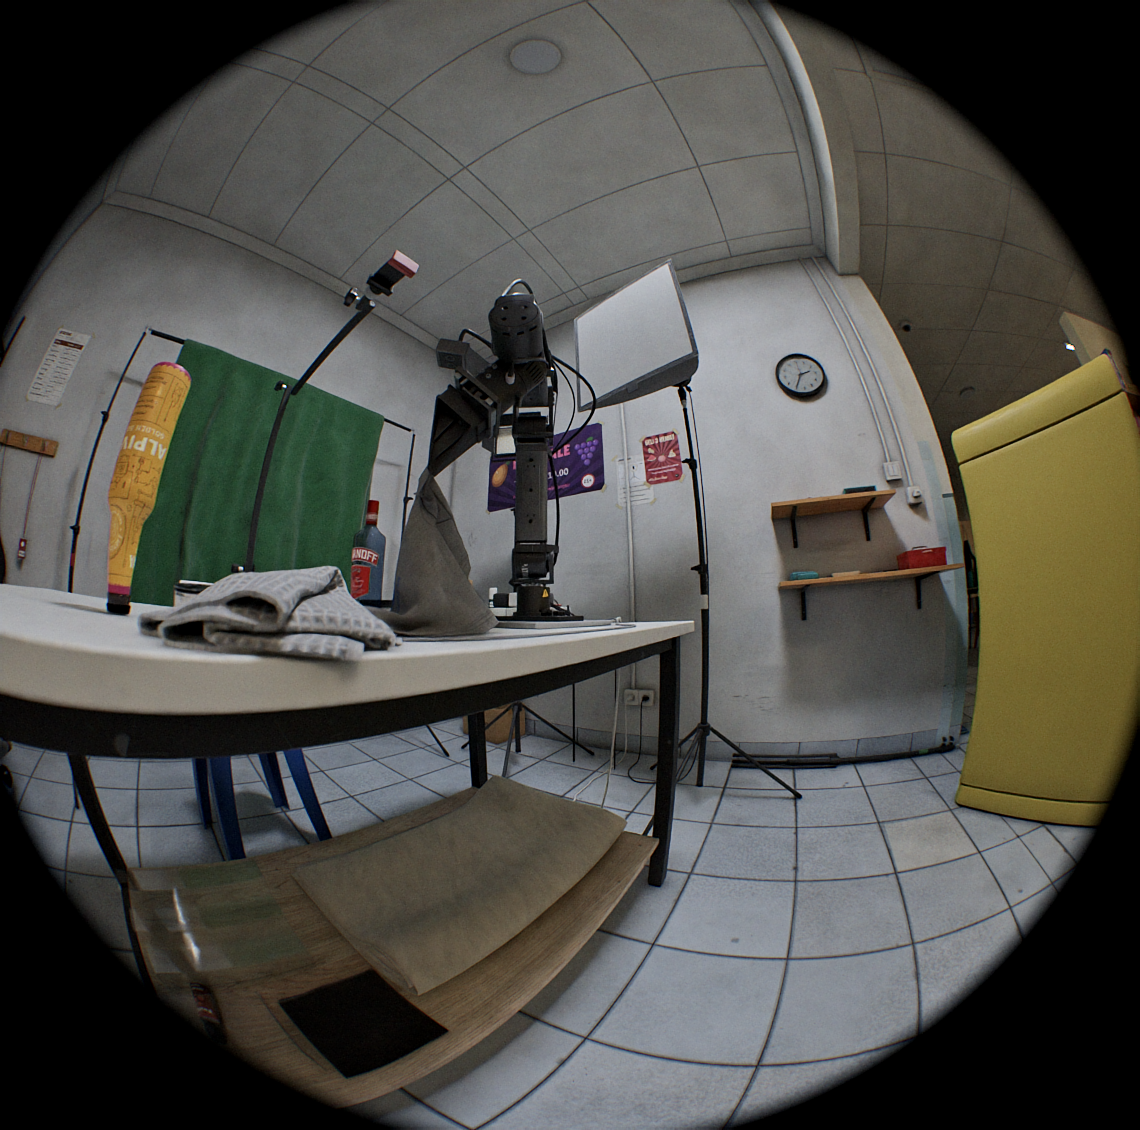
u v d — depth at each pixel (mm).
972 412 2404
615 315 1181
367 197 1166
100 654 53
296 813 847
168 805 522
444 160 1042
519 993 250
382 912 370
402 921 345
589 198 1379
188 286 884
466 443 429
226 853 485
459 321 2421
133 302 594
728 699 1560
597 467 2112
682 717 1663
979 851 250
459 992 238
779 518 1547
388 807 1058
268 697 116
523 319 357
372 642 187
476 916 375
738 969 325
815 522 1450
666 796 722
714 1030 177
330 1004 133
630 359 1112
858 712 1209
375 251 1598
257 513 590
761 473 1614
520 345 374
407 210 1340
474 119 803
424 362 2564
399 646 221
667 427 1910
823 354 1450
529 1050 176
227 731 118
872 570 1275
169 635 94
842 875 503
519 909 413
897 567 1205
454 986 249
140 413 149
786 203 1143
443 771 1465
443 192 1263
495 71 510
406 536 387
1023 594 451
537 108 770
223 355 1050
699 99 613
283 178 792
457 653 217
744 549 1624
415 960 248
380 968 246
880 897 352
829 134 464
